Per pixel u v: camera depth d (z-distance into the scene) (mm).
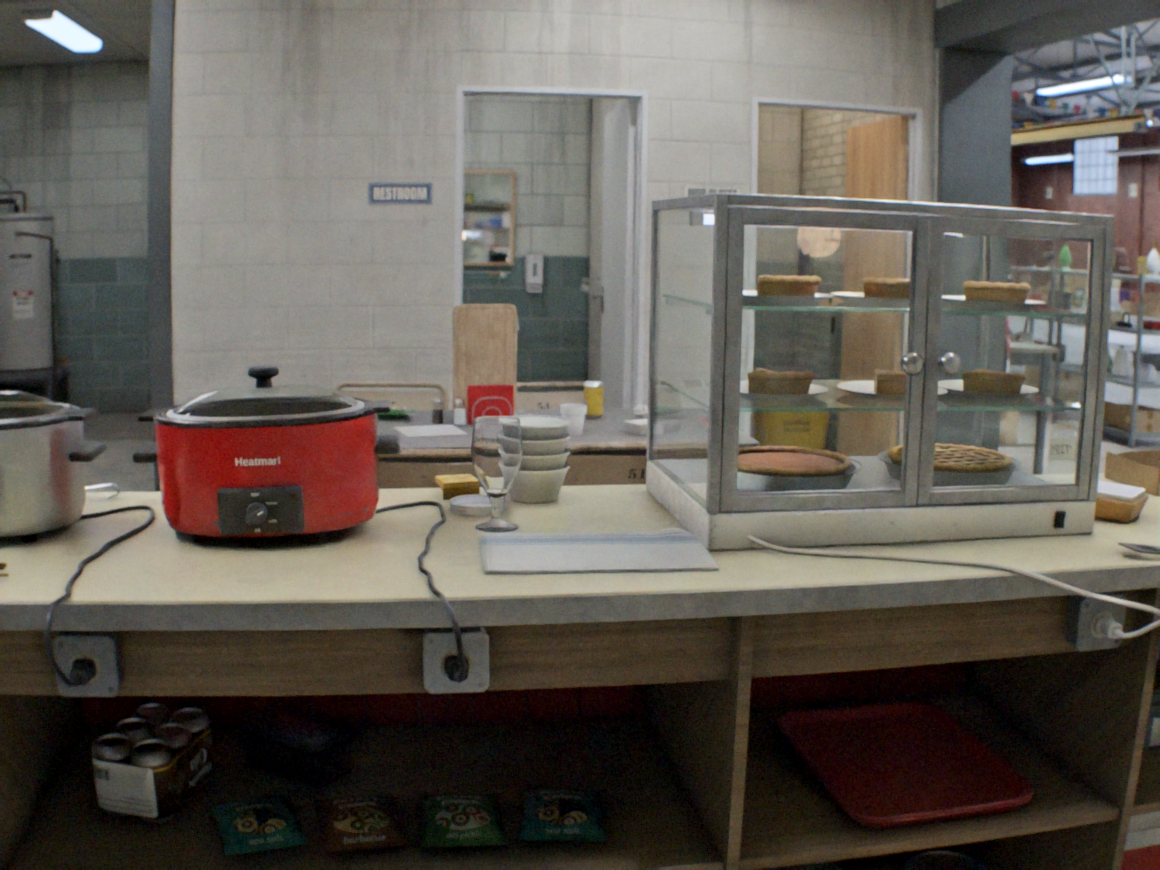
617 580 1543
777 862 1641
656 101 5691
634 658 1591
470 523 1837
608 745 2030
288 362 5605
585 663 1580
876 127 6376
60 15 6533
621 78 5645
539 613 1478
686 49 5672
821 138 7597
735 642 1585
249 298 5526
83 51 7980
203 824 1681
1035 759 1939
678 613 1508
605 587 1511
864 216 1650
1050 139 11200
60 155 8559
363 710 2084
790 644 1625
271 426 1624
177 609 1403
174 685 1494
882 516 1726
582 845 1674
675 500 1875
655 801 1818
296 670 1518
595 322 7669
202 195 5411
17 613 1370
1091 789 1811
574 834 1657
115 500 1931
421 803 1747
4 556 1561
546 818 1681
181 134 5347
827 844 1672
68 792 1743
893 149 6143
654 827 1731
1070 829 1878
